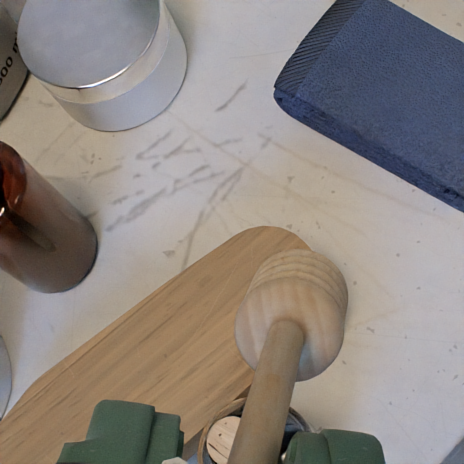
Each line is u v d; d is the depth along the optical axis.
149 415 0.122
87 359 0.387
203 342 0.380
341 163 0.437
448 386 0.399
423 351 0.406
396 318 0.412
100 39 0.424
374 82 0.416
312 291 0.189
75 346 0.437
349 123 0.413
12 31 0.458
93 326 0.438
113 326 0.389
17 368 0.439
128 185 0.455
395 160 0.414
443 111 0.406
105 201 0.455
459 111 0.405
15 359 0.441
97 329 0.437
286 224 0.434
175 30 0.447
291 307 0.189
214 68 0.464
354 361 0.410
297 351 0.177
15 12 0.497
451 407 0.397
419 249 0.419
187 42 0.471
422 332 0.408
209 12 0.473
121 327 0.388
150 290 0.438
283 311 0.190
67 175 0.463
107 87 0.422
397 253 0.420
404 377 0.404
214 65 0.464
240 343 0.193
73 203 0.458
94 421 0.121
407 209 0.425
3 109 0.472
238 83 0.459
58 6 0.434
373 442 0.125
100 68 0.420
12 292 0.451
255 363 0.193
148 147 0.458
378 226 0.425
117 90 0.426
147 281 0.439
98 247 0.449
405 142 0.405
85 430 0.379
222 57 0.464
